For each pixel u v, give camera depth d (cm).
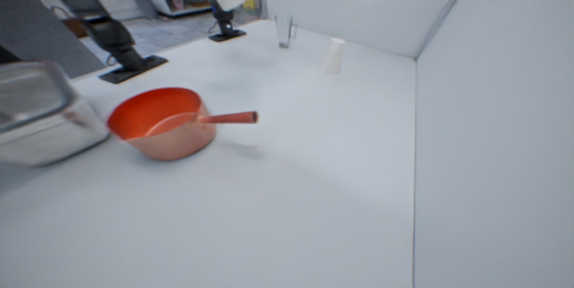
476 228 18.3
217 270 22.2
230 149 35.3
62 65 83.7
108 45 41.9
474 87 29.2
